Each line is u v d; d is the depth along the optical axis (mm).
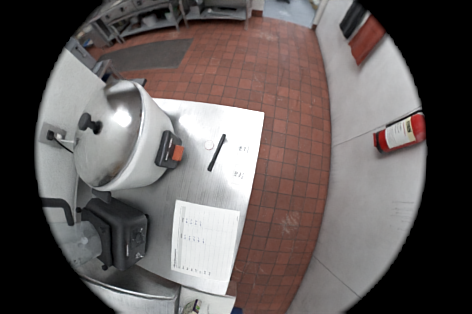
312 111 1446
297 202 1263
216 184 440
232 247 396
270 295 1047
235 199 429
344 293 477
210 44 1711
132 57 1773
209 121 483
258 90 1515
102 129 236
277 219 1240
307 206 1248
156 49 1759
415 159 336
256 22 1819
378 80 639
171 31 1859
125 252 271
